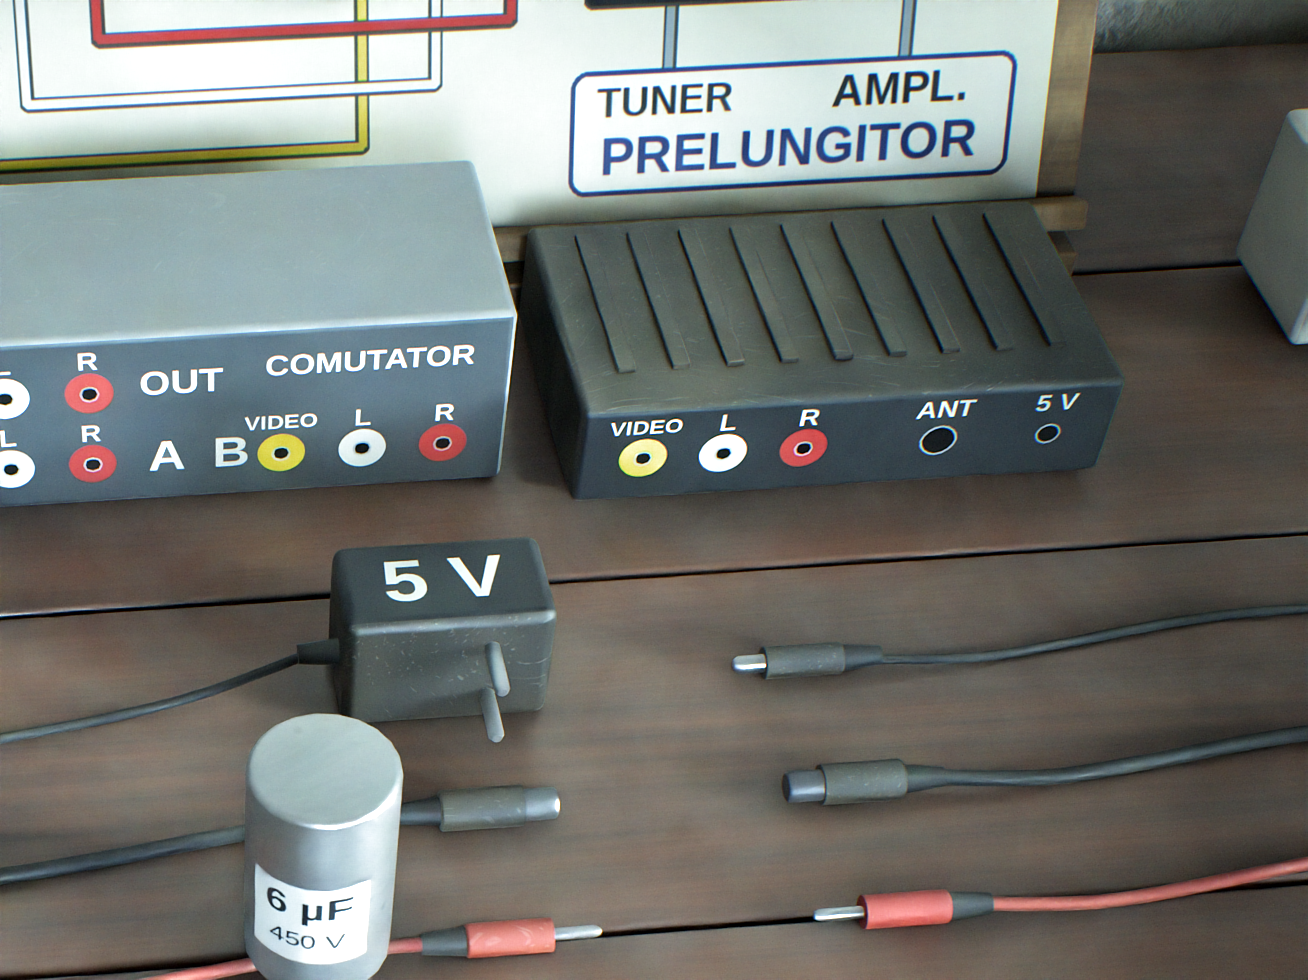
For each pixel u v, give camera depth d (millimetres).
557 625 754
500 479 799
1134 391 829
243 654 745
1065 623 755
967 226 821
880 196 854
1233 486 797
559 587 765
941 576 769
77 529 782
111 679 738
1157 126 936
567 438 781
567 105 830
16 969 665
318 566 771
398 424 771
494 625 697
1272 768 714
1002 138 849
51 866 683
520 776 712
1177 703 732
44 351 737
